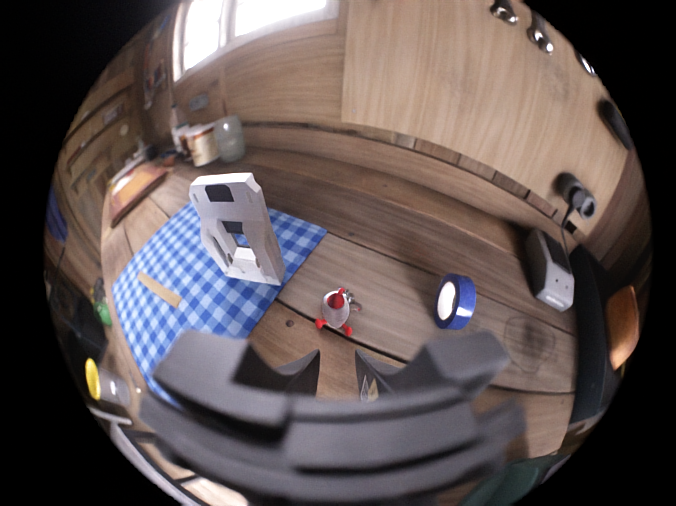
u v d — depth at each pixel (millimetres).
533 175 238
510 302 211
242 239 257
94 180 451
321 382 152
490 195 320
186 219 282
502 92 171
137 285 179
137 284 180
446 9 85
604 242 178
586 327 137
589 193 142
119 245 226
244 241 255
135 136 736
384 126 338
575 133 111
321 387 149
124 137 608
